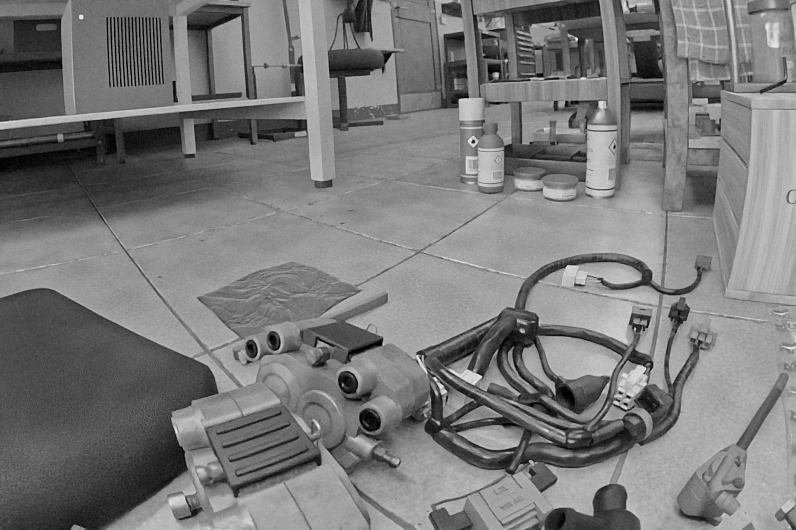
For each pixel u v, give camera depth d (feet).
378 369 0.619
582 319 0.921
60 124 6.102
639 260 1.084
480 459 0.522
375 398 0.580
